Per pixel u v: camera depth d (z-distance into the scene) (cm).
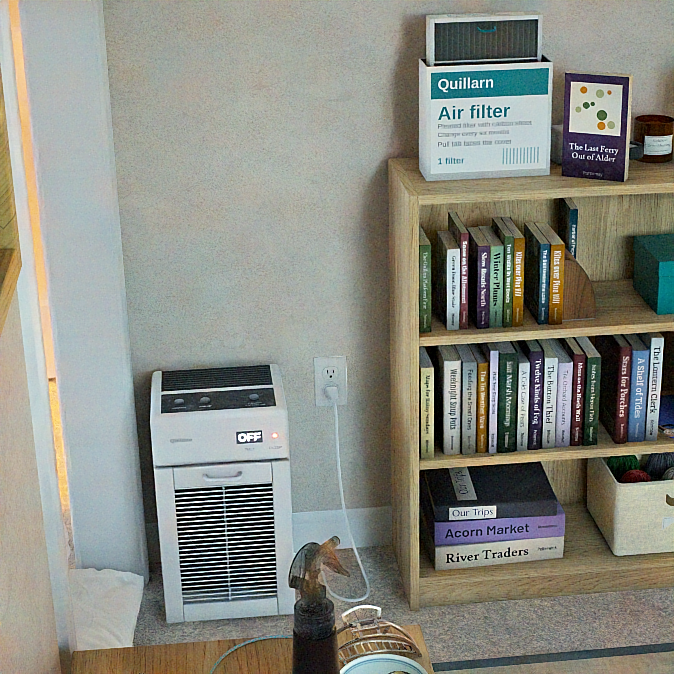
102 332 280.4
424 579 289.6
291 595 288.0
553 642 280.7
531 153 268.2
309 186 286.4
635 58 283.8
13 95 125.0
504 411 279.4
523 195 261.5
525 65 261.9
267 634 285.7
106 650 141.7
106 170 269.0
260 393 279.9
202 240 288.2
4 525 114.3
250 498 278.9
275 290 293.8
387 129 283.8
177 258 289.0
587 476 311.5
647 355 279.1
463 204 288.3
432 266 292.6
